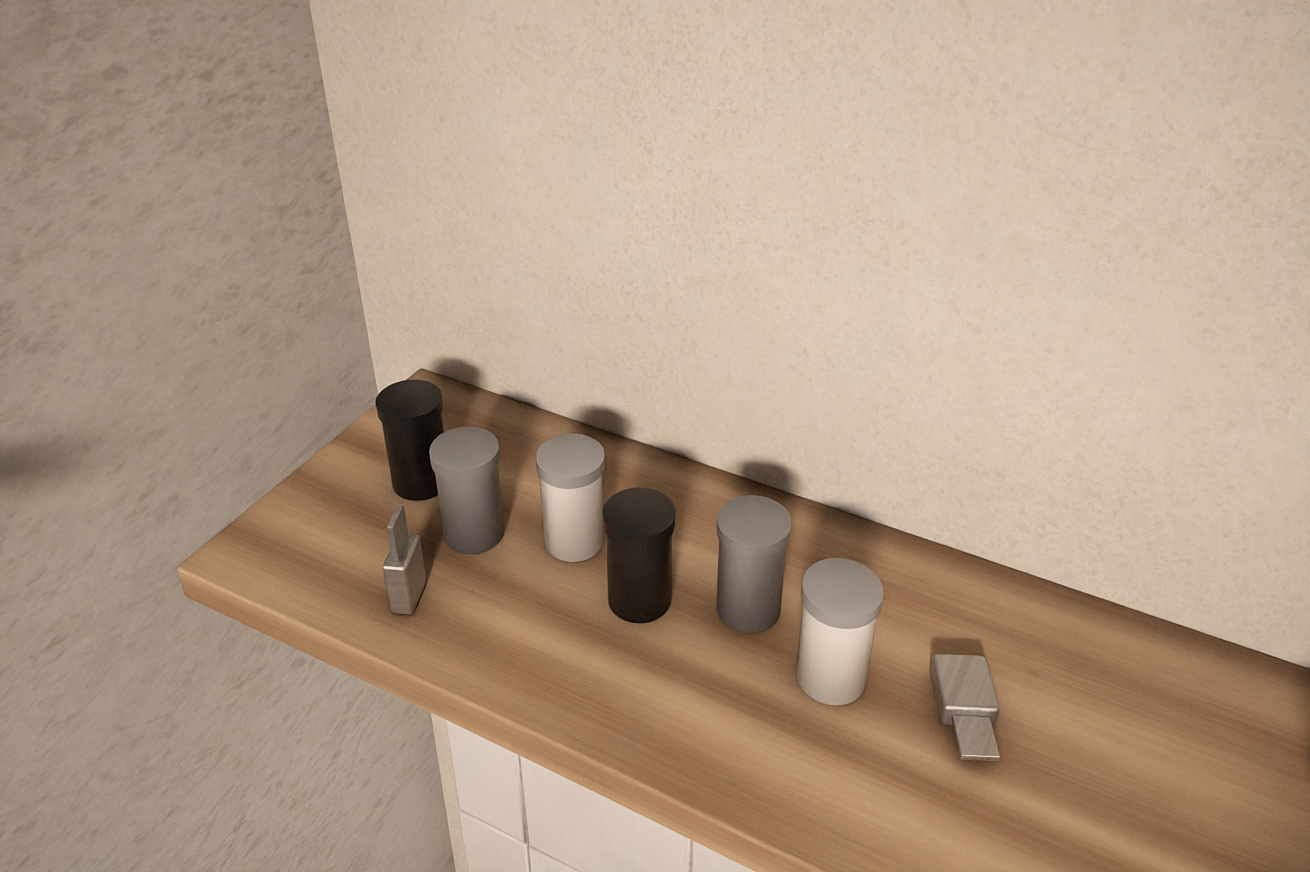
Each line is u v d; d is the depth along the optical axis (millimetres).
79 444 543
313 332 669
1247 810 453
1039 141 451
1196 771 468
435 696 506
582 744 478
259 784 741
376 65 599
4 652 536
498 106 573
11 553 525
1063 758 473
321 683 773
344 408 714
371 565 564
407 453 585
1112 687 502
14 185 479
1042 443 519
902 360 533
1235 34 400
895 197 493
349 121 629
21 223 486
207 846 711
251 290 616
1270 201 422
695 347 590
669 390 614
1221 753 475
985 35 441
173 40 530
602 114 545
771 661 514
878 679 505
